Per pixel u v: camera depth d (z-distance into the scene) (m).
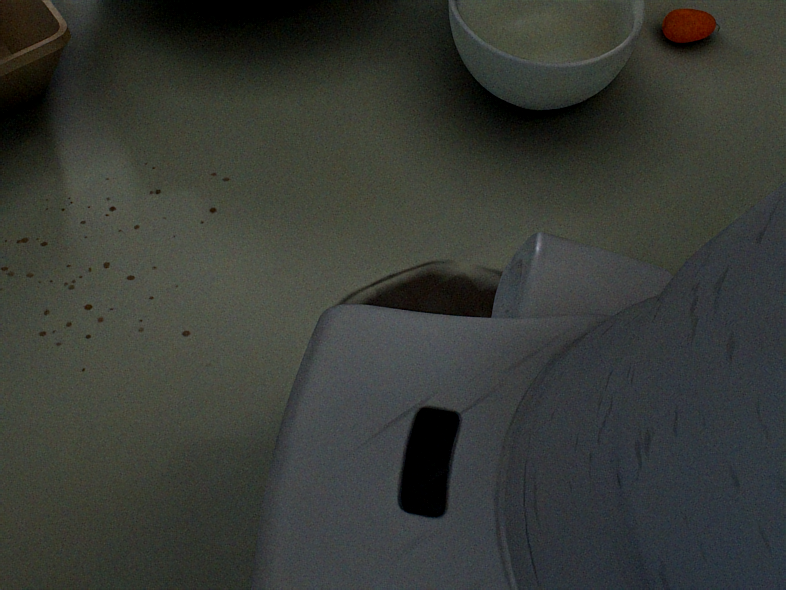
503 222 0.549
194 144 0.572
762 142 0.600
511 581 0.174
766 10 0.682
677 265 0.537
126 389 0.469
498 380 0.195
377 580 0.175
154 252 0.522
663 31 0.646
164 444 0.453
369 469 0.186
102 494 0.435
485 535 0.179
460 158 0.577
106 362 0.478
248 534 0.428
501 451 0.187
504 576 0.176
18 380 0.468
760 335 0.108
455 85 0.616
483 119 0.598
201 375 0.477
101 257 0.517
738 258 0.123
